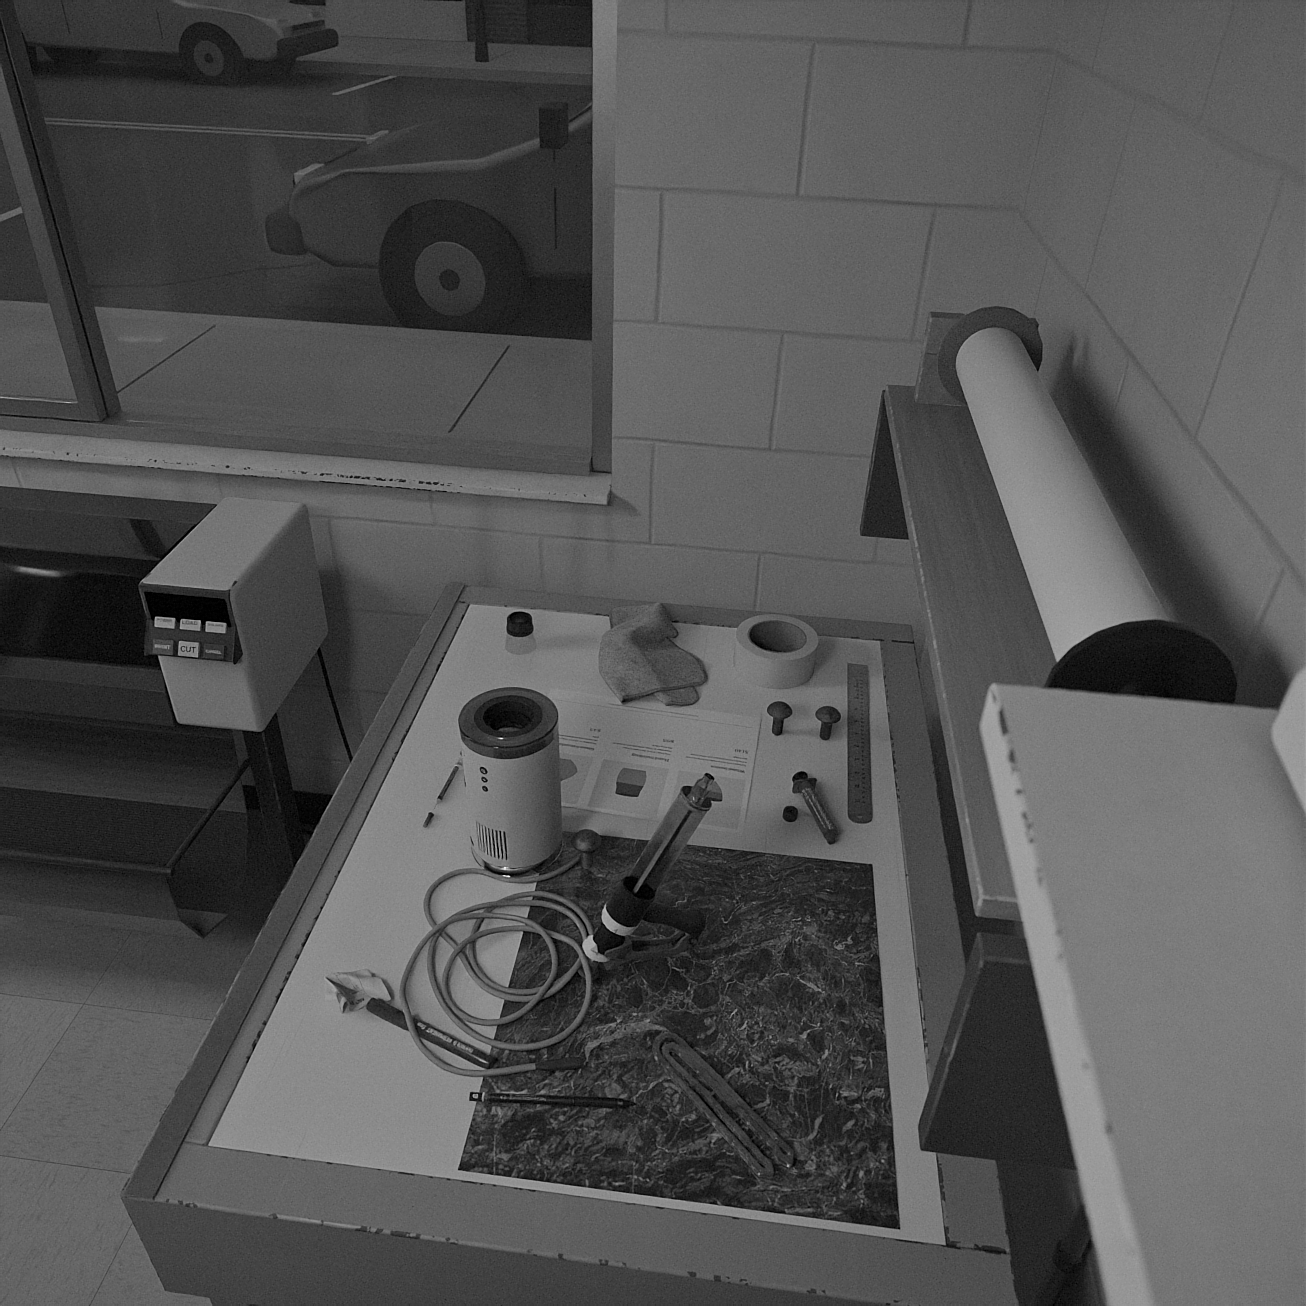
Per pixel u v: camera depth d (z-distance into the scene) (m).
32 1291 1.628
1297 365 0.710
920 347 1.689
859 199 1.577
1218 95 0.880
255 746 1.875
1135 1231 0.229
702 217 1.618
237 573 1.598
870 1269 0.807
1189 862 0.321
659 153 1.574
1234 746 0.368
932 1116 0.693
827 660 1.476
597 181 1.672
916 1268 0.809
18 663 1.696
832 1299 0.794
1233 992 0.282
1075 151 1.289
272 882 2.323
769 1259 0.811
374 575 2.061
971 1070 0.661
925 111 1.502
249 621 1.620
